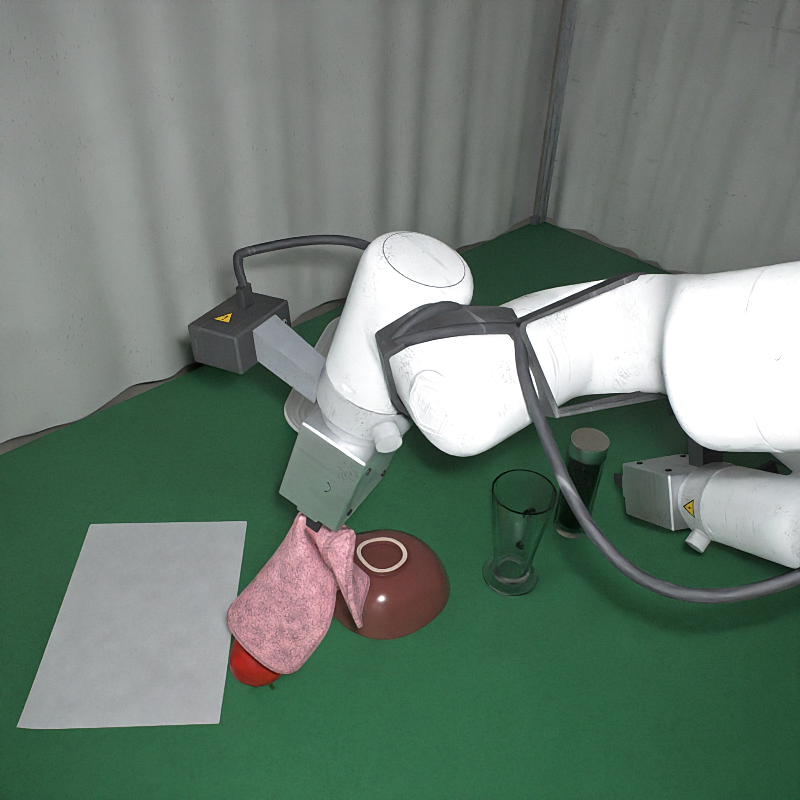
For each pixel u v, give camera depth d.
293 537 0.682
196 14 1.081
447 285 0.472
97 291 1.176
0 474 1.131
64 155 1.047
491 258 1.712
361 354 0.500
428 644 0.923
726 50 1.430
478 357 0.431
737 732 0.846
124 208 1.136
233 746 0.817
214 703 0.855
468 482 1.145
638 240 1.732
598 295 0.482
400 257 0.475
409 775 0.798
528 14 1.537
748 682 0.895
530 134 1.738
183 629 0.929
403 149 1.480
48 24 0.963
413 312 0.452
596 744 0.830
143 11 1.030
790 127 1.412
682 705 0.869
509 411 0.437
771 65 1.381
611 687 0.885
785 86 1.383
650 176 1.647
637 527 1.083
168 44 1.067
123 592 0.970
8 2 0.914
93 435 1.205
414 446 1.206
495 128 1.628
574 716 0.855
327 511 0.601
